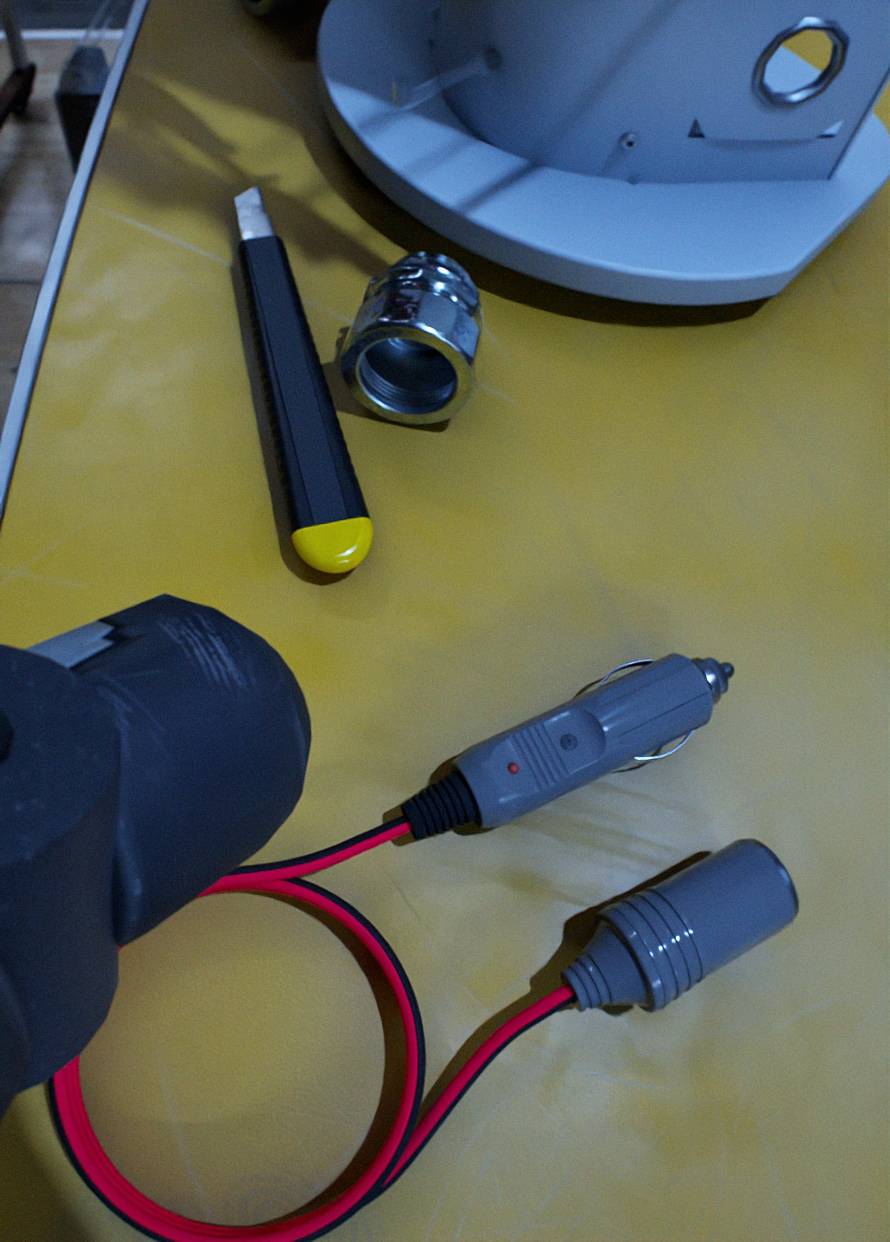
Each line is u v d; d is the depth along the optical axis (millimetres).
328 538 227
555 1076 192
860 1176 189
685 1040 199
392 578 238
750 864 194
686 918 186
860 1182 189
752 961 208
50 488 236
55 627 220
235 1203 173
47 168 1699
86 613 223
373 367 254
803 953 211
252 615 229
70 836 54
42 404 247
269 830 78
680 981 183
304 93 318
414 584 239
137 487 240
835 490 271
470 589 240
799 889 217
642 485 262
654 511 258
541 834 215
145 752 65
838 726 237
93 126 296
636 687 214
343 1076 187
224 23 332
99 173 288
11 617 220
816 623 250
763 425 278
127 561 230
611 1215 181
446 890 207
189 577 231
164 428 249
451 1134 185
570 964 190
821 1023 204
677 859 217
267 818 76
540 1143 186
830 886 219
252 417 254
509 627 237
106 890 62
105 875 61
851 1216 185
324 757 216
